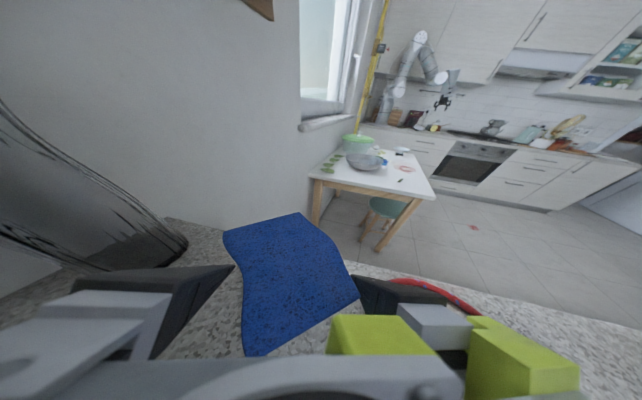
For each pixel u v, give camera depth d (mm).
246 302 87
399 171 949
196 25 210
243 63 289
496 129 1810
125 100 175
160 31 182
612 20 1124
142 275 55
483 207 2067
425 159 1899
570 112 1705
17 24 116
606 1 1079
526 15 1185
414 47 1268
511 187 1914
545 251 1467
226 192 354
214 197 328
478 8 1208
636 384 144
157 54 186
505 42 1294
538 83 1605
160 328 50
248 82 312
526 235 1647
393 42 1430
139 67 176
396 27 1363
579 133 1802
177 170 247
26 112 129
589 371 148
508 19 1214
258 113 363
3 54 115
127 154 190
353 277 117
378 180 798
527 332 170
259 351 72
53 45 130
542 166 1679
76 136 154
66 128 148
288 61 399
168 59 196
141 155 202
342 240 1298
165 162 229
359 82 1220
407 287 86
